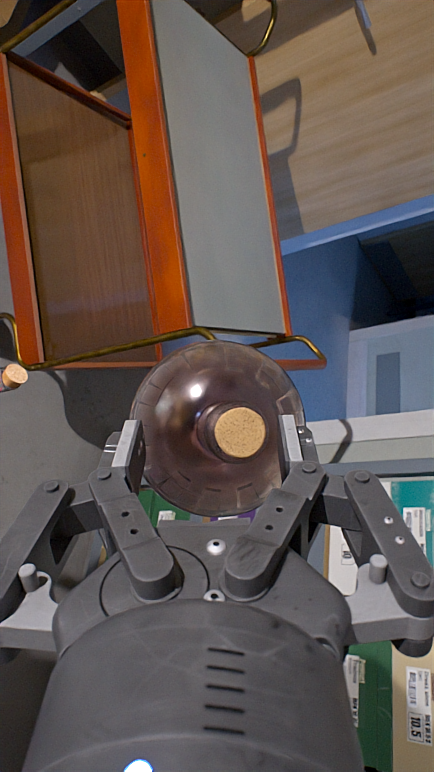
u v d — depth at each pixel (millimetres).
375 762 1106
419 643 160
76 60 2016
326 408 3495
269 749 99
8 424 1579
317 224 2337
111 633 121
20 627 159
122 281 1596
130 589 161
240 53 1437
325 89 1789
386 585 166
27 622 160
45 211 1392
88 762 98
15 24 1696
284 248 2572
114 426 1926
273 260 1438
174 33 1185
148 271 1686
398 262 4642
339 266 4041
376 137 1922
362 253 4538
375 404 3689
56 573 194
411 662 1141
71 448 1756
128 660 113
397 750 1092
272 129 1950
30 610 164
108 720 103
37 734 116
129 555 161
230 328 1215
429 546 1206
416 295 5036
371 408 3693
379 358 3802
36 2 1867
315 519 207
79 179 1507
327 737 108
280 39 1666
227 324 1207
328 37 1642
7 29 1667
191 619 119
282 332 1426
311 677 117
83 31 1937
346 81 1755
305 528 190
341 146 1974
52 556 191
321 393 3461
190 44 1234
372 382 3770
